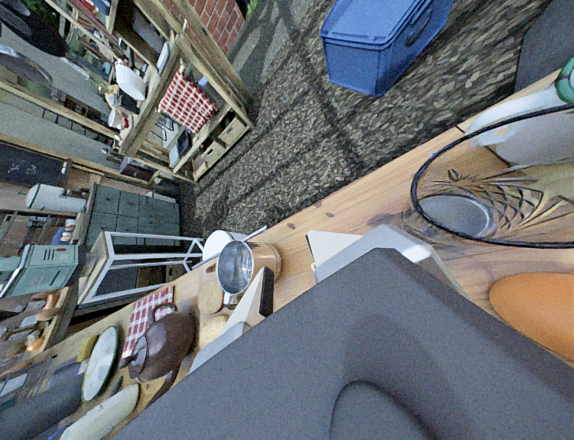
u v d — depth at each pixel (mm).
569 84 160
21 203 1906
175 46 1291
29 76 1549
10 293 1097
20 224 1840
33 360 1329
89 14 3942
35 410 720
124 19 1433
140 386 585
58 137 4067
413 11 912
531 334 184
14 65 1498
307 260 332
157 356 408
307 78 1623
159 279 2275
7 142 2012
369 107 1220
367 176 297
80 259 1229
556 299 172
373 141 1154
